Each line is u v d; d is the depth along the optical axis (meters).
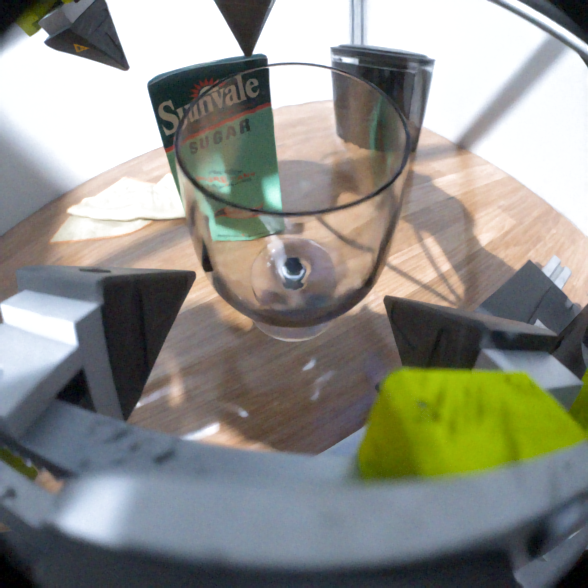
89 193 0.415
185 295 0.093
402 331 0.087
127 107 0.404
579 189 0.270
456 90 0.388
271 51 0.456
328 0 0.396
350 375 0.198
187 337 0.224
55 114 0.325
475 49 0.297
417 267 0.258
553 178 0.308
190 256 0.283
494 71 0.297
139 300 0.061
